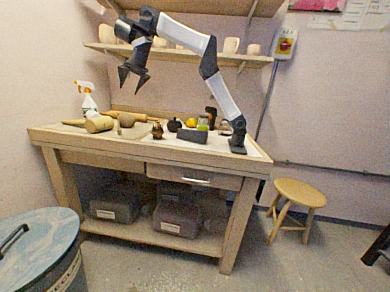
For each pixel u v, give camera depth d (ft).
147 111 3.769
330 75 3.102
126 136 2.173
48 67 2.350
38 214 1.982
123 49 2.720
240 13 2.804
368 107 3.221
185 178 2.006
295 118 3.491
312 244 3.644
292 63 3.112
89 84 2.715
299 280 2.870
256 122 3.639
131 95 3.798
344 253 3.502
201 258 3.074
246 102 3.503
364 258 3.315
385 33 2.760
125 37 1.619
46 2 2.205
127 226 3.075
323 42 2.923
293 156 3.826
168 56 2.899
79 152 2.304
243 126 1.991
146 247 3.174
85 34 2.913
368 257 3.243
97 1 2.909
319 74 3.120
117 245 3.153
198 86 3.513
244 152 1.934
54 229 1.799
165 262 2.935
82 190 3.380
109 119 2.314
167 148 1.936
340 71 3.055
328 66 3.051
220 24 3.031
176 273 2.776
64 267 1.688
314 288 2.769
